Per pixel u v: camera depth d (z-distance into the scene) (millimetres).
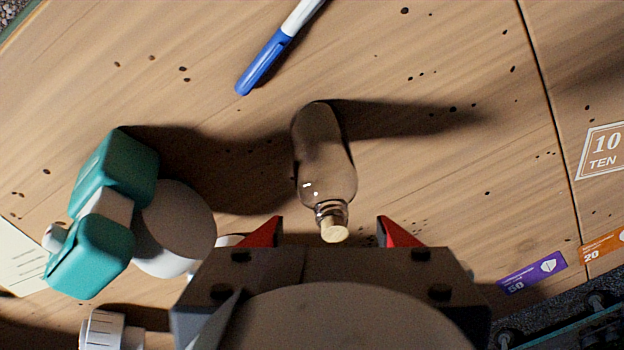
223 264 137
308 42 288
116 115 313
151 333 549
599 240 496
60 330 534
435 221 433
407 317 81
